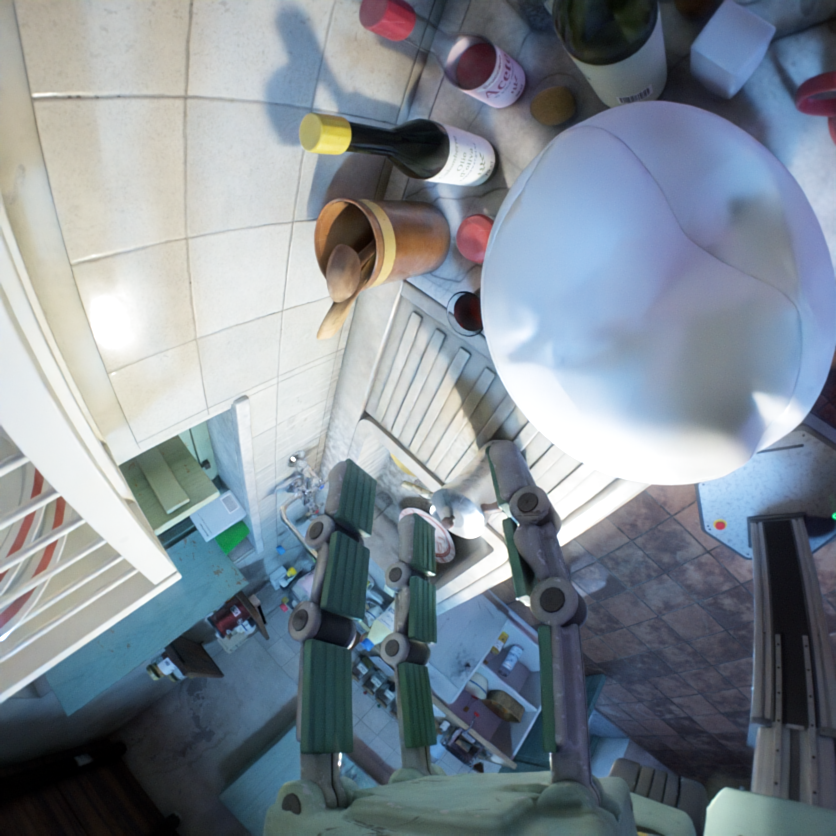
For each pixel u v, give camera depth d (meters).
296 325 0.586
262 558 1.266
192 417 0.530
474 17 0.292
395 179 0.484
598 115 0.195
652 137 0.183
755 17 0.120
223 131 0.273
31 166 0.173
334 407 0.883
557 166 0.220
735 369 0.174
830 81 0.117
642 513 1.357
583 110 0.292
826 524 0.668
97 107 0.178
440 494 0.514
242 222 0.371
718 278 0.192
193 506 0.518
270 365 0.604
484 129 0.369
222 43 0.207
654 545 1.373
